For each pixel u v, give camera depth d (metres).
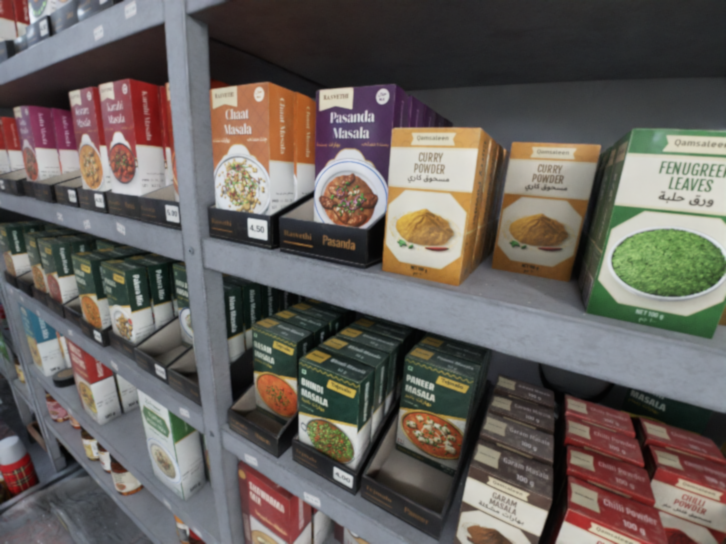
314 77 0.457
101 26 0.350
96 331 0.569
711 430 0.409
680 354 0.162
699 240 0.158
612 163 0.203
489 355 0.411
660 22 0.238
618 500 0.229
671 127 0.366
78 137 0.464
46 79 0.510
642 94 0.373
